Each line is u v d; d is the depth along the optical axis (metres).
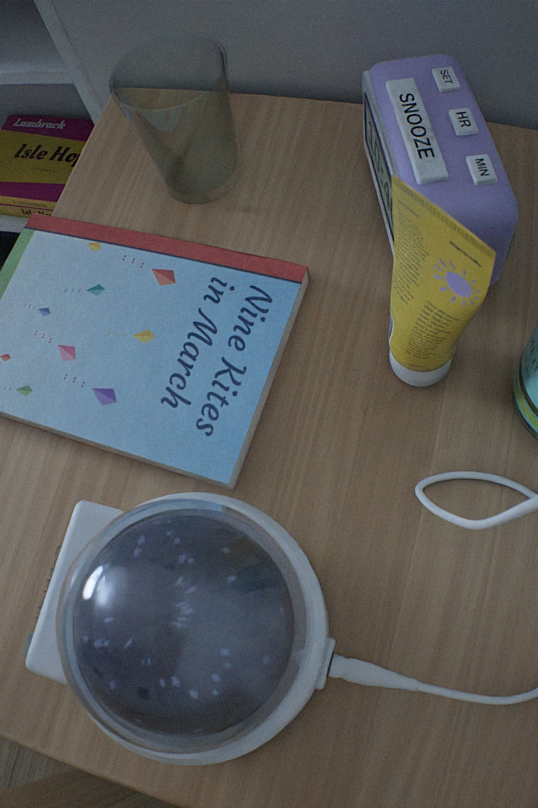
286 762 0.307
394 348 0.336
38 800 0.331
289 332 0.385
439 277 0.283
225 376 0.366
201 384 0.367
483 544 0.329
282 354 0.383
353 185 0.417
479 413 0.353
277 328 0.372
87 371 0.381
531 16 0.342
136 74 0.483
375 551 0.337
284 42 0.420
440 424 0.354
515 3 0.337
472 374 0.361
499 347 0.364
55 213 0.449
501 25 0.356
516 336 0.365
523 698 0.295
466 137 0.324
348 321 0.384
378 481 0.349
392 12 0.372
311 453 0.360
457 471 0.344
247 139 0.445
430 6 0.360
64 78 0.506
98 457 0.379
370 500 0.346
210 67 0.459
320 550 0.342
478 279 0.261
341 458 0.357
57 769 0.844
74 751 0.324
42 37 0.521
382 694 0.312
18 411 0.380
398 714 0.307
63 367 0.385
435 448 0.350
